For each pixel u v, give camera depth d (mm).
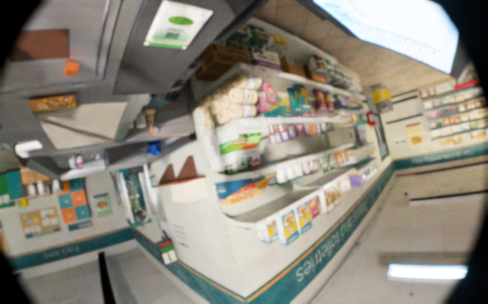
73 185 4733
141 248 5433
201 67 1553
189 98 1684
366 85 4408
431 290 1460
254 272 1711
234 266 1586
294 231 1623
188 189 1600
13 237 3559
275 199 1980
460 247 1797
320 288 2347
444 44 152
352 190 3393
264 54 1817
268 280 1794
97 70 401
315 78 2442
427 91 5206
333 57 2509
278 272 1900
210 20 368
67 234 4674
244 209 1752
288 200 1797
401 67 3293
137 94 636
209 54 1446
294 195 1942
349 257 2771
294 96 1772
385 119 6808
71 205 4602
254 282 1690
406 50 267
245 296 1600
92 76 438
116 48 372
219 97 1401
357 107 3310
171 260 2530
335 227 2753
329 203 2061
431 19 120
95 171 2110
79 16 244
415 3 112
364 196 3771
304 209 1757
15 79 296
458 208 2739
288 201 1759
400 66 3229
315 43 2143
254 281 1692
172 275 3312
